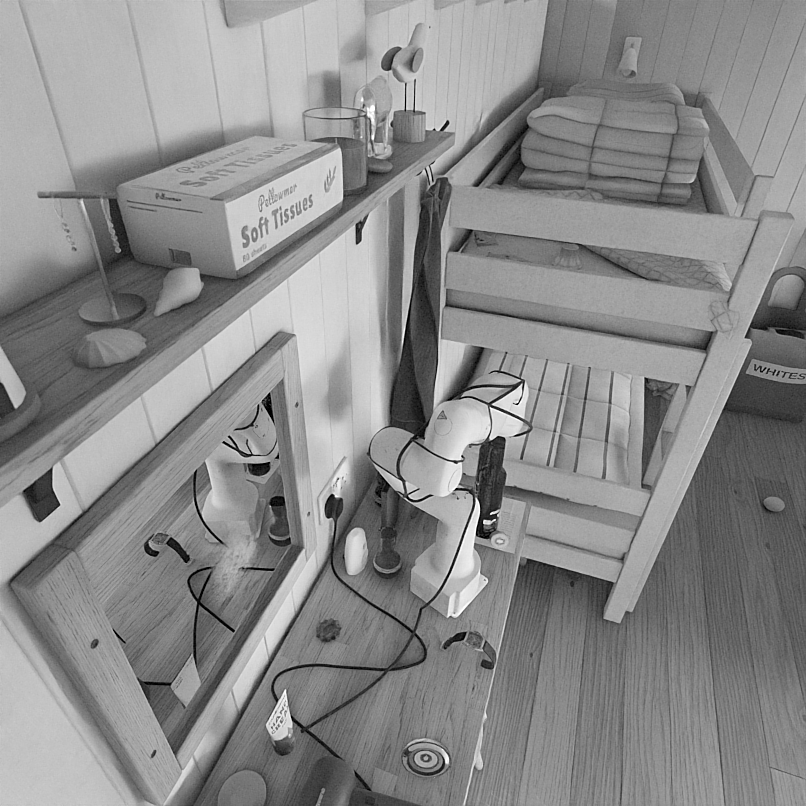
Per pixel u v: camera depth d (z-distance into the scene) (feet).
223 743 3.359
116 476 2.026
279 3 1.971
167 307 1.504
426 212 3.845
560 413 7.105
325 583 4.209
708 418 4.899
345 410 4.121
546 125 6.572
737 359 4.689
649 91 8.108
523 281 4.812
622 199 6.766
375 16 3.214
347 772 2.996
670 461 5.259
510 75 7.289
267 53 2.332
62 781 2.100
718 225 4.087
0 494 1.033
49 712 1.961
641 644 6.511
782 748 5.636
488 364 8.072
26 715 1.866
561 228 4.466
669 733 5.734
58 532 1.829
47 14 1.438
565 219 4.418
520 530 4.647
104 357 1.296
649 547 5.915
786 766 5.505
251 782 3.128
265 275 1.735
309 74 2.677
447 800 3.097
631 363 4.895
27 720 1.875
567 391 7.508
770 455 9.207
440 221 4.178
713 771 5.461
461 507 3.629
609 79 9.174
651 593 7.064
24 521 1.697
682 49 8.654
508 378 3.499
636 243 4.341
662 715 5.875
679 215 4.136
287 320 2.993
